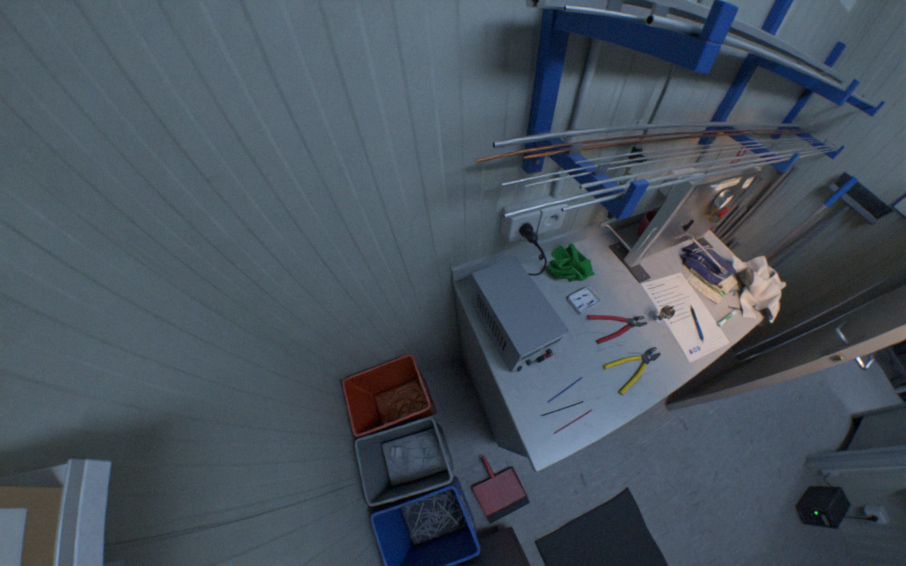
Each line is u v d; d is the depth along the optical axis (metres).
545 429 0.558
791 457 0.985
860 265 0.635
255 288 0.544
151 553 0.190
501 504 1.114
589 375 0.621
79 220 0.233
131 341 0.295
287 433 0.644
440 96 0.368
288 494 0.531
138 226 0.310
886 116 0.389
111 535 0.157
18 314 0.138
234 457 0.428
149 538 0.199
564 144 0.408
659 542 0.915
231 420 0.465
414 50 0.299
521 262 0.836
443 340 1.232
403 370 1.293
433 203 0.550
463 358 1.426
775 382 0.672
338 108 0.329
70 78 0.133
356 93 0.322
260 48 0.227
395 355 1.179
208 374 0.449
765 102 0.570
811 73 0.210
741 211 1.132
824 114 0.605
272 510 0.455
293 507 0.524
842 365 1.213
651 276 0.780
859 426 0.880
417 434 1.190
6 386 0.110
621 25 0.208
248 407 0.535
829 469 0.786
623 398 0.580
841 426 0.986
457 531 0.989
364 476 0.896
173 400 0.343
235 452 0.437
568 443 0.536
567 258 0.788
